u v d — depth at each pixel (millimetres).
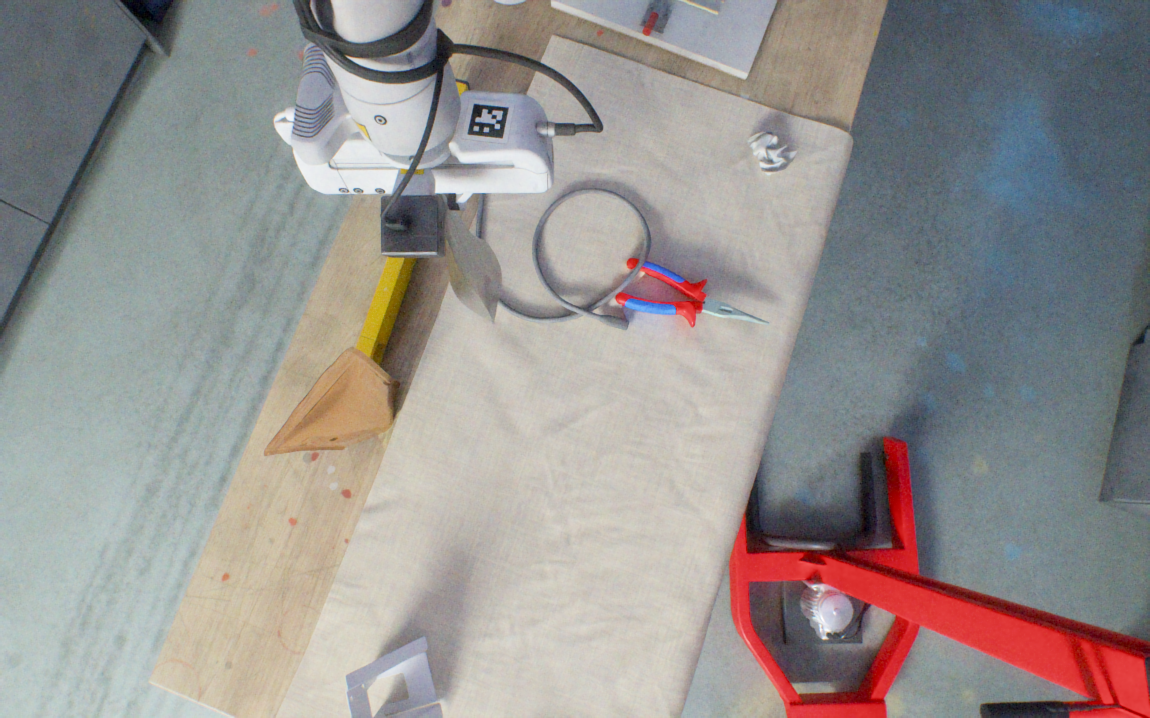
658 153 884
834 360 1710
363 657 775
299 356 839
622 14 906
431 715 746
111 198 1789
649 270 836
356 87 381
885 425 1681
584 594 788
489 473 813
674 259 860
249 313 1732
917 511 1644
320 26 346
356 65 346
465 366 836
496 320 846
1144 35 1877
